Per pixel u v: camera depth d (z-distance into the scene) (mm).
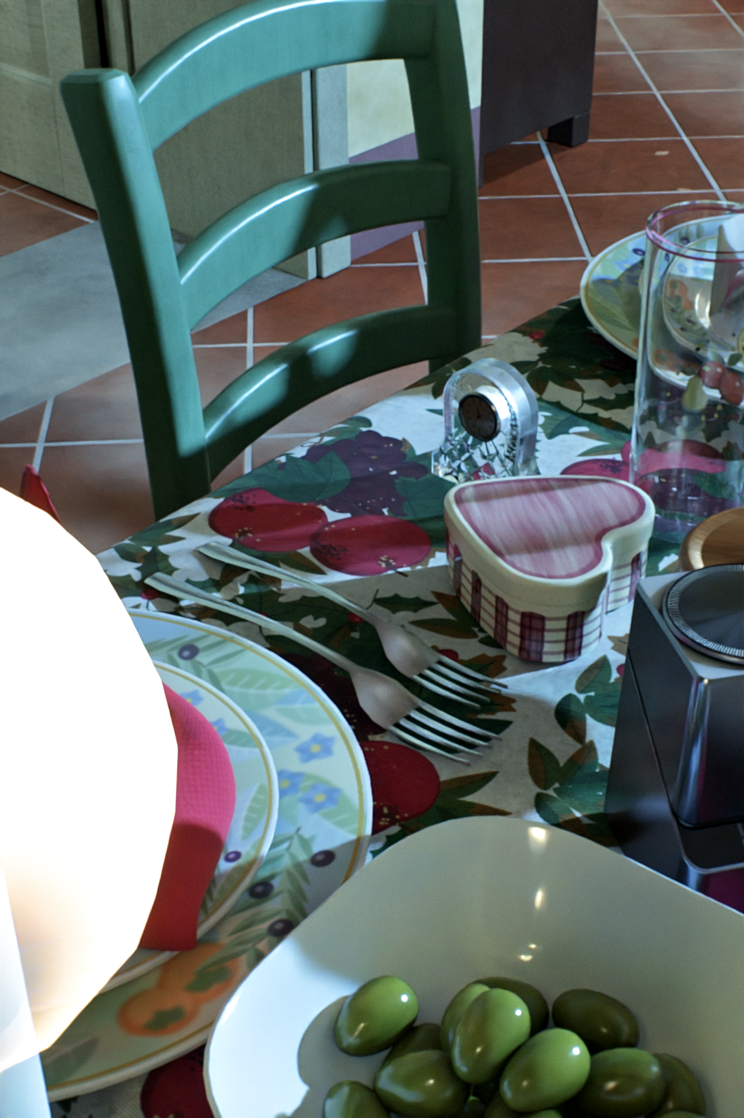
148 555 802
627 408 925
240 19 1169
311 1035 518
